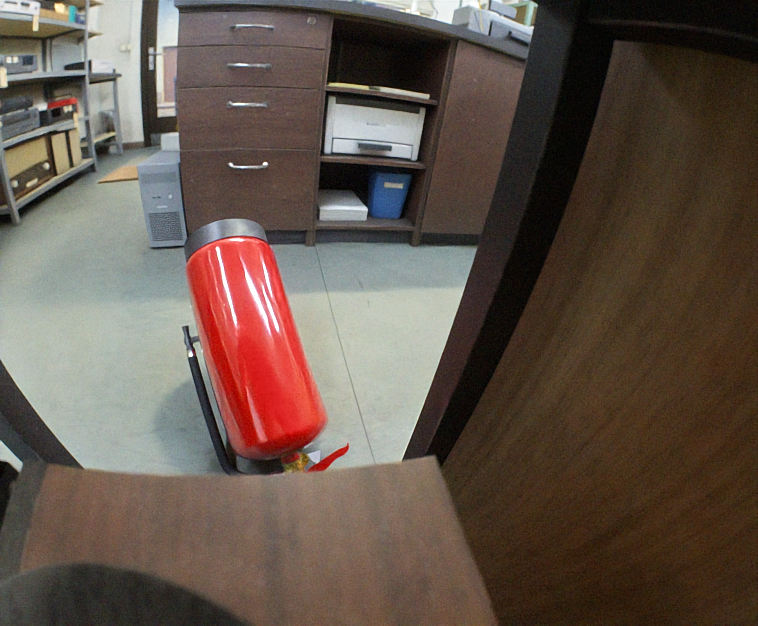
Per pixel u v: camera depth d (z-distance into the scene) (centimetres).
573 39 14.1
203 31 79.2
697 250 13.9
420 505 13.1
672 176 14.8
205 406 57.1
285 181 118.0
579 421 23.0
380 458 64.3
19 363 62.2
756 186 9.8
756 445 9.8
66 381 63.0
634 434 18.0
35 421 23.0
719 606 8.2
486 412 35.7
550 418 26.2
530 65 17.7
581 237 22.6
